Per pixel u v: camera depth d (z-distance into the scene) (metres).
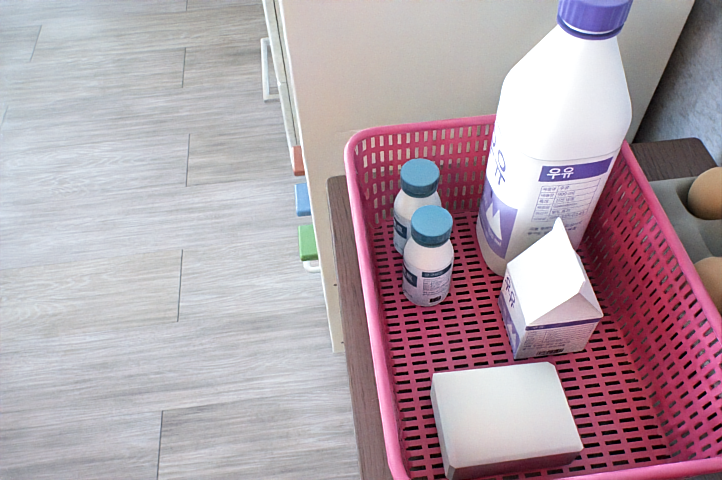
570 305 0.429
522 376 0.432
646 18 0.625
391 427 0.350
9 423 1.099
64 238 1.346
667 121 0.732
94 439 1.077
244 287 1.256
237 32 1.779
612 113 0.383
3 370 1.161
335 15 0.579
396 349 0.492
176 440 1.072
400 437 0.418
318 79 0.636
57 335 1.202
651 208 0.443
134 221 1.369
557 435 0.407
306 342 1.178
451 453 0.403
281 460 1.046
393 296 0.518
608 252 0.542
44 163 1.485
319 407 1.100
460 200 0.564
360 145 0.501
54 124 1.567
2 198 1.421
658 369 0.446
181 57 1.716
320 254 0.883
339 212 0.578
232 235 1.337
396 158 0.520
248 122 1.550
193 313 1.223
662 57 0.668
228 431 1.079
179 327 1.205
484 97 0.683
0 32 1.813
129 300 1.246
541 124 0.387
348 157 0.477
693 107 0.678
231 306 1.230
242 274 1.275
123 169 1.465
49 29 1.815
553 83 0.376
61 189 1.432
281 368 1.147
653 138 0.767
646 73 0.684
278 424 1.083
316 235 0.847
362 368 0.483
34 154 1.504
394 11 0.583
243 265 1.289
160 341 1.188
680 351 0.421
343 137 0.704
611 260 0.536
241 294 1.246
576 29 0.355
